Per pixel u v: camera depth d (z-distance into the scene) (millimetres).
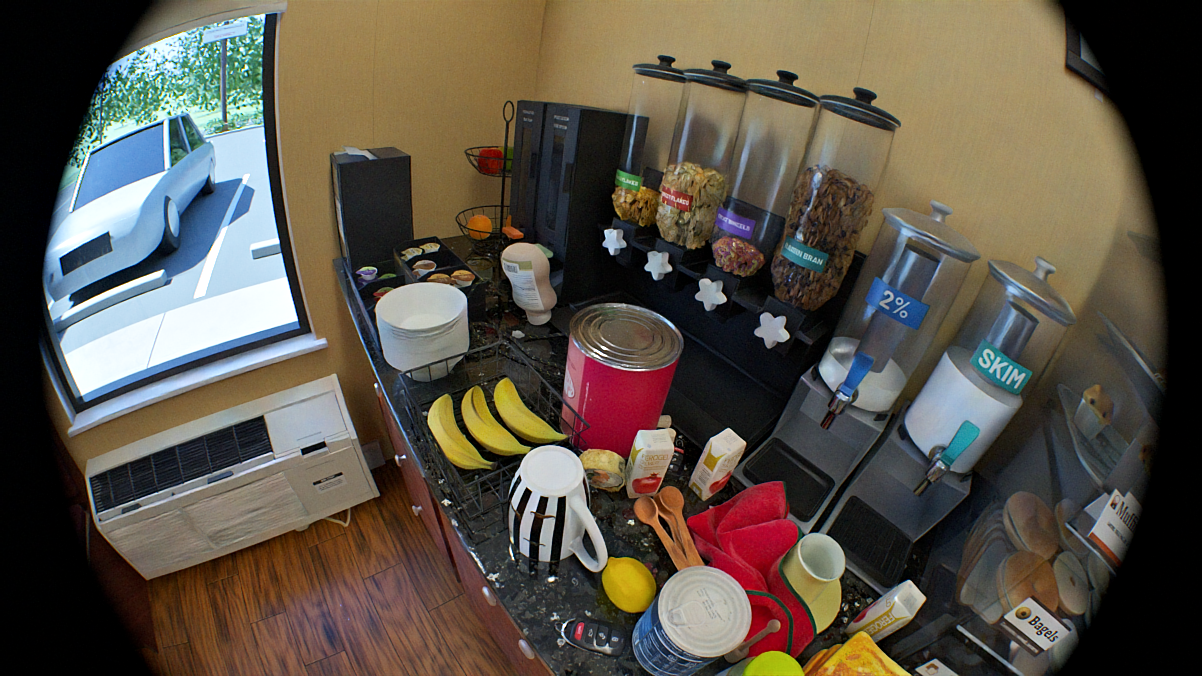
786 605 378
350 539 1147
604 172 797
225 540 850
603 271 928
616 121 744
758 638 307
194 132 3463
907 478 565
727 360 810
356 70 760
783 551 404
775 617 351
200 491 739
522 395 660
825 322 618
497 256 1104
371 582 1043
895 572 411
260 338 966
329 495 1088
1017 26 251
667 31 718
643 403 517
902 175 493
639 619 378
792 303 574
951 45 354
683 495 535
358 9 670
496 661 933
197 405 827
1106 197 235
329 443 1011
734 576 370
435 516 818
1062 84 233
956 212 444
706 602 307
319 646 810
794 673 250
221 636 675
